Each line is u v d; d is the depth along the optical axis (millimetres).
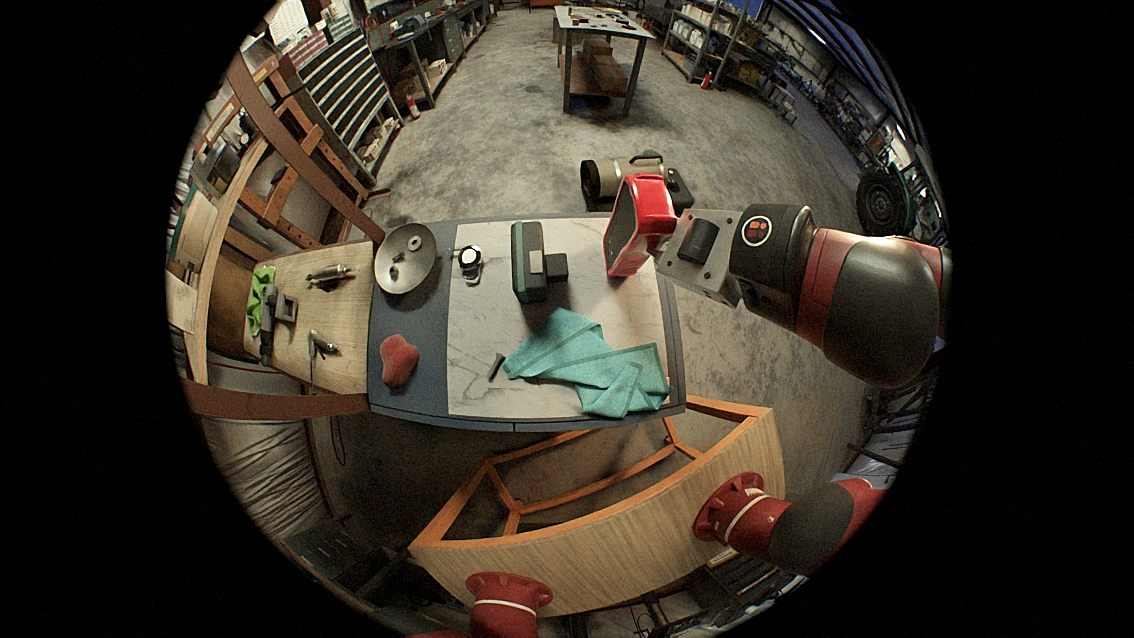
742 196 1652
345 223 1359
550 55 2443
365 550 390
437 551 238
